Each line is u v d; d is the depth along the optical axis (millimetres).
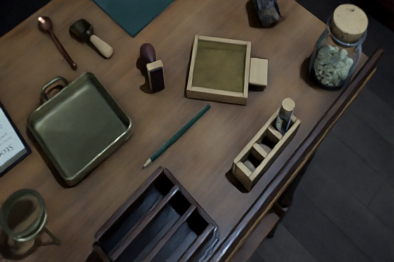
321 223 1315
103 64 633
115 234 476
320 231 1303
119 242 498
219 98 598
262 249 1273
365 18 544
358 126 1486
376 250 1279
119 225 471
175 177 548
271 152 529
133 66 632
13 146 549
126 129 577
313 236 1295
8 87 610
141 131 579
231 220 522
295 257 1264
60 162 551
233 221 521
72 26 663
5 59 634
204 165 557
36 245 503
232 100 597
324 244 1284
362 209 1340
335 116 571
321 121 548
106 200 531
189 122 580
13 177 543
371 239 1294
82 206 527
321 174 1395
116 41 655
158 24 673
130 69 629
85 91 605
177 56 643
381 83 1577
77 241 506
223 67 635
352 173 1399
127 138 566
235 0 702
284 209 1065
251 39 662
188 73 628
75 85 596
